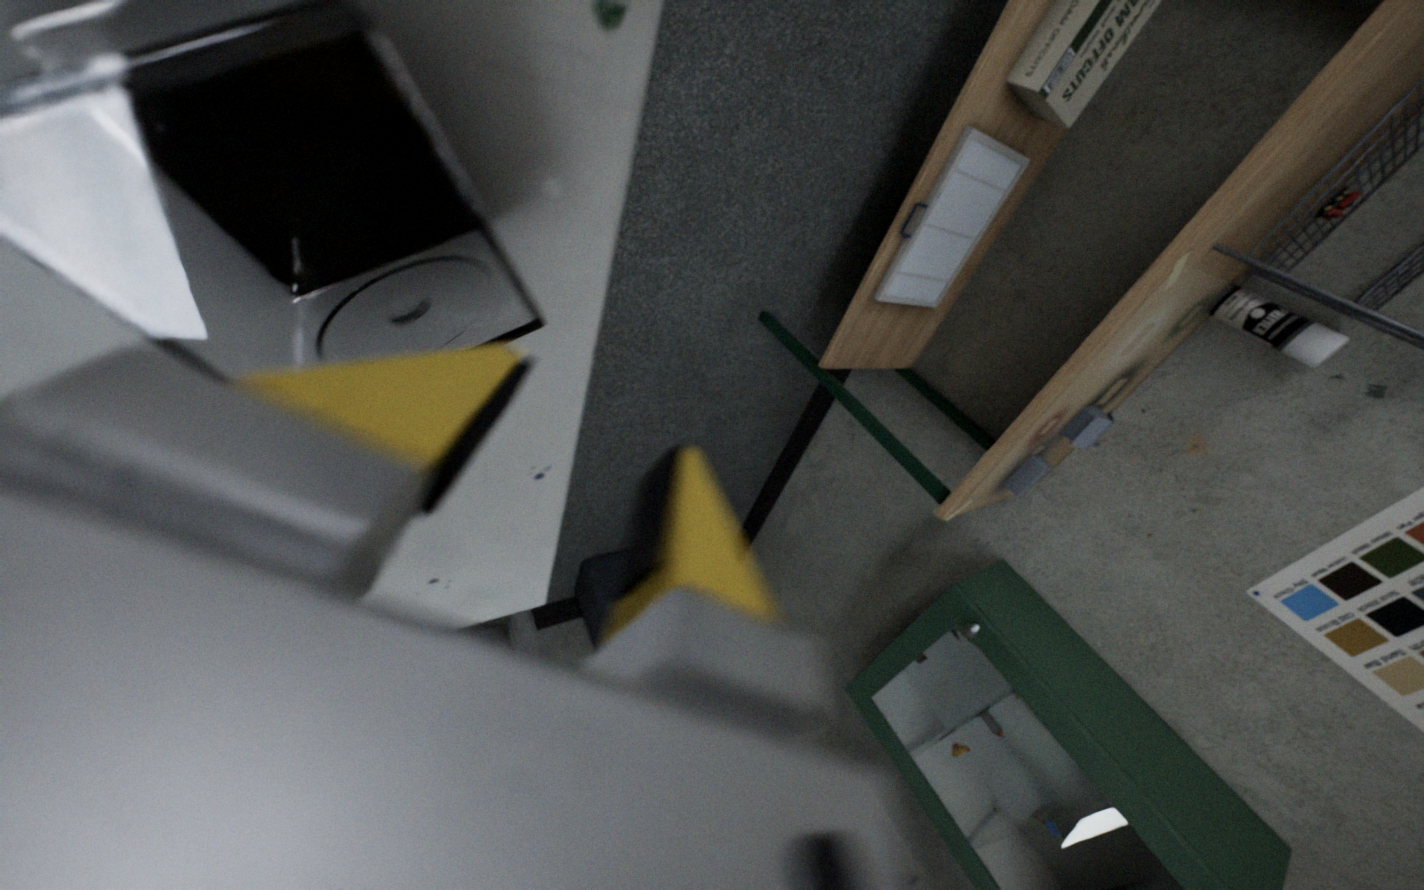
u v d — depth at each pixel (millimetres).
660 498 78
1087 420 1043
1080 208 1222
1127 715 1166
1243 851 997
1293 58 928
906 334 1469
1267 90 958
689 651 53
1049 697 1133
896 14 1121
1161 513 1159
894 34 1150
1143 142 1113
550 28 165
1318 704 992
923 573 1696
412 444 52
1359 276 895
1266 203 767
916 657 1420
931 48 1222
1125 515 1216
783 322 1631
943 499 1113
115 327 162
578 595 2076
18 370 158
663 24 918
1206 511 1096
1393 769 925
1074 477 1296
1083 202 1215
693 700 55
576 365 263
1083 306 1239
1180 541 1137
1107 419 1024
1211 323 1056
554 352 251
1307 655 997
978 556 1531
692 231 1239
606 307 1265
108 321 160
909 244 1171
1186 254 744
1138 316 828
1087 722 1107
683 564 65
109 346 165
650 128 1028
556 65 173
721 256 1333
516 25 161
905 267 1225
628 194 1098
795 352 1441
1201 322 1055
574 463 1596
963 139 1043
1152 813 998
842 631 2037
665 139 1058
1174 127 1069
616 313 1291
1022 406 1380
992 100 1024
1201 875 945
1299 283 710
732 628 59
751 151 1172
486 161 182
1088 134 1192
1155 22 1076
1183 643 1153
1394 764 923
